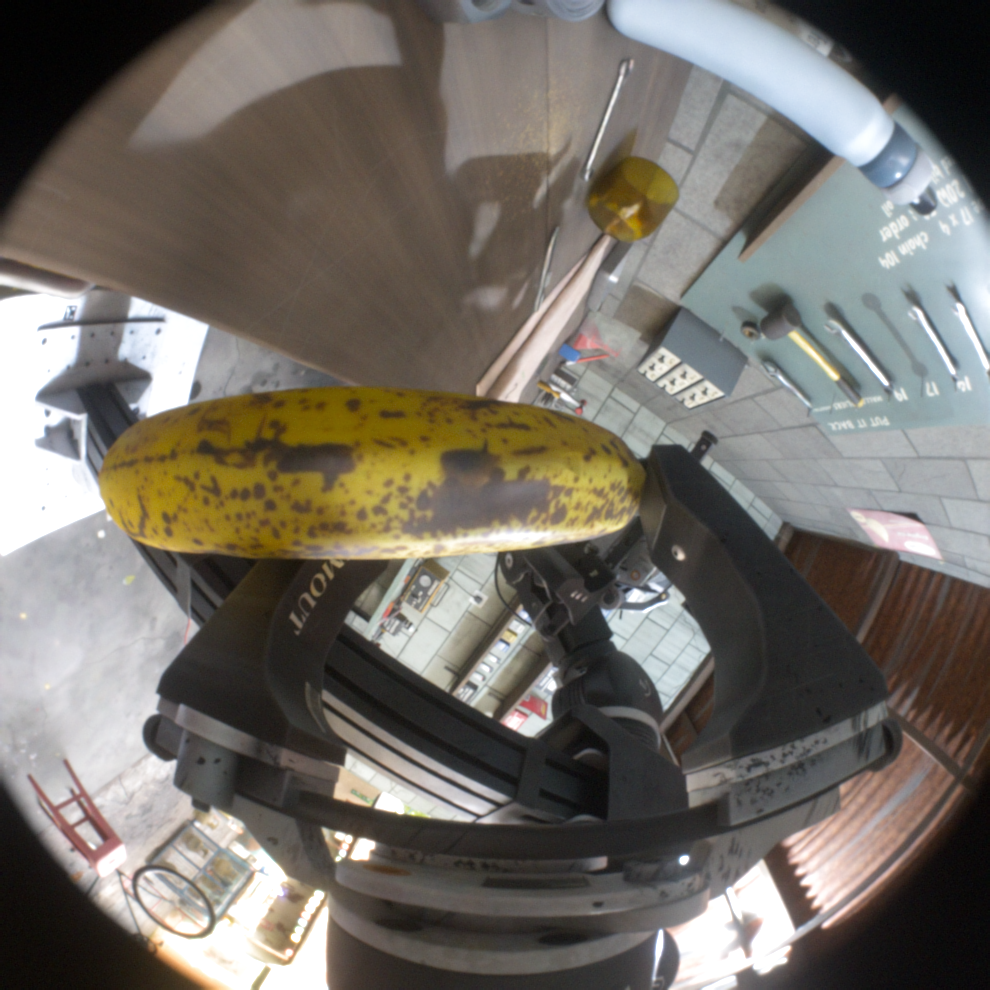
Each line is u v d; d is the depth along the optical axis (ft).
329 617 0.298
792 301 1.827
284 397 0.202
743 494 6.475
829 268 1.309
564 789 0.730
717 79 0.692
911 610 2.672
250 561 0.854
